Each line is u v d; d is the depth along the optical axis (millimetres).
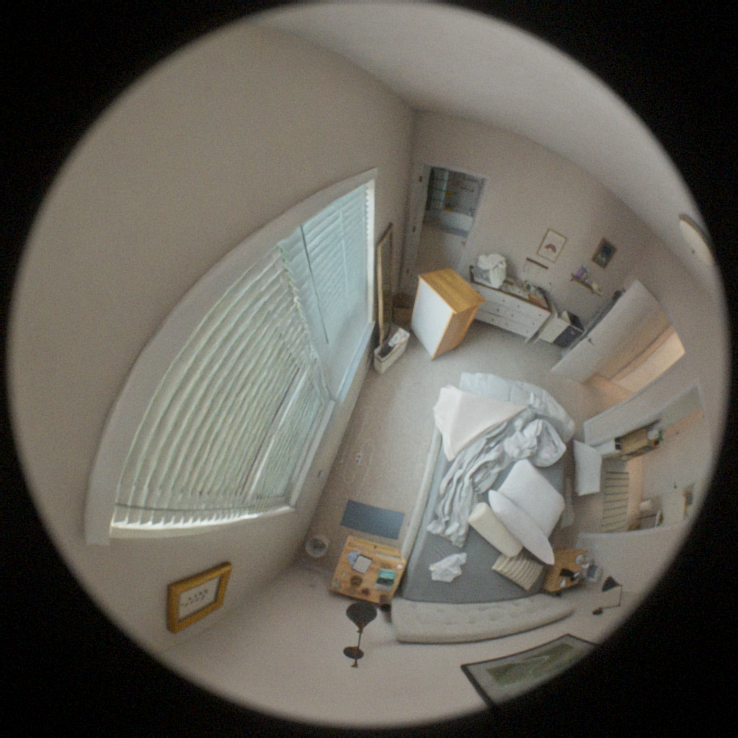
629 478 1418
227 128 187
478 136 1244
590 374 2266
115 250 130
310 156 460
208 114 128
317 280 908
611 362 2223
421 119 1287
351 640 520
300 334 921
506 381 2379
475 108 692
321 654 349
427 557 1214
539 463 1507
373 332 2439
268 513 923
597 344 1808
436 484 1643
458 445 1700
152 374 253
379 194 1194
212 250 327
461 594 974
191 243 272
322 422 1619
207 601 302
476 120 1069
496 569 1022
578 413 2230
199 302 330
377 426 2288
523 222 1865
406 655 398
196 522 427
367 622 543
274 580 969
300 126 347
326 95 327
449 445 1719
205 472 479
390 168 1210
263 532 807
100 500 104
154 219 175
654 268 785
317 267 845
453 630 557
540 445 1561
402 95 736
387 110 729
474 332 3008
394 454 2123
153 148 91
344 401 1928
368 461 2085
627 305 1177
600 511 1339
